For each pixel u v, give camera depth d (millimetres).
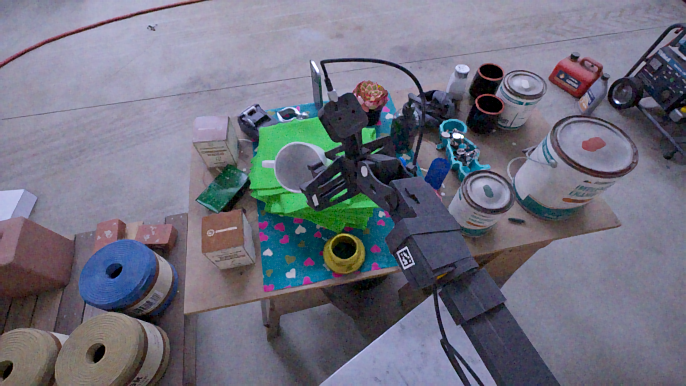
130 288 1097
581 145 655
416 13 2528
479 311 293
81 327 1034
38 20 2620
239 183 813
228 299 700
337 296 1004
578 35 2330
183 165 1815
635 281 1417
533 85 847
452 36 2363
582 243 1514
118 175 1791
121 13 2641
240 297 701
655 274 1430
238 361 1295
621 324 1328
